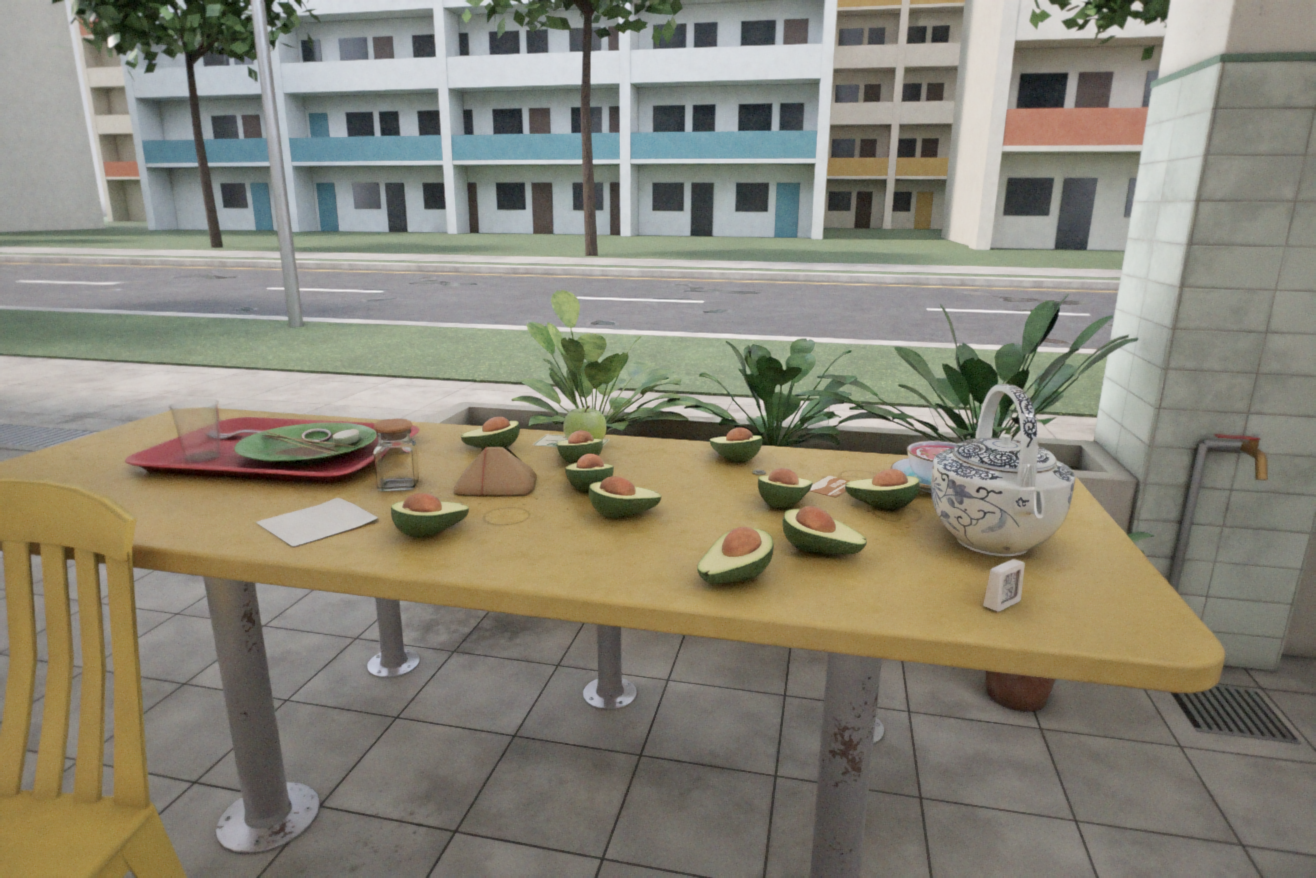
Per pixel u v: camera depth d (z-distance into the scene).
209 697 1.950
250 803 1.513
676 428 2.616
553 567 0.967
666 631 0.883
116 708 0.999
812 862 1.307
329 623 2.302
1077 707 1.936
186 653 2.140
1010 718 1.893
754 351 2.423
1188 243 1.855
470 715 1.892
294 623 2.300
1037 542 0.977
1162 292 1.976
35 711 1.887
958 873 1.449
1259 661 2.086
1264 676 2.066
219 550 1.007
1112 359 2.297
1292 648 2.153
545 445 1.457
